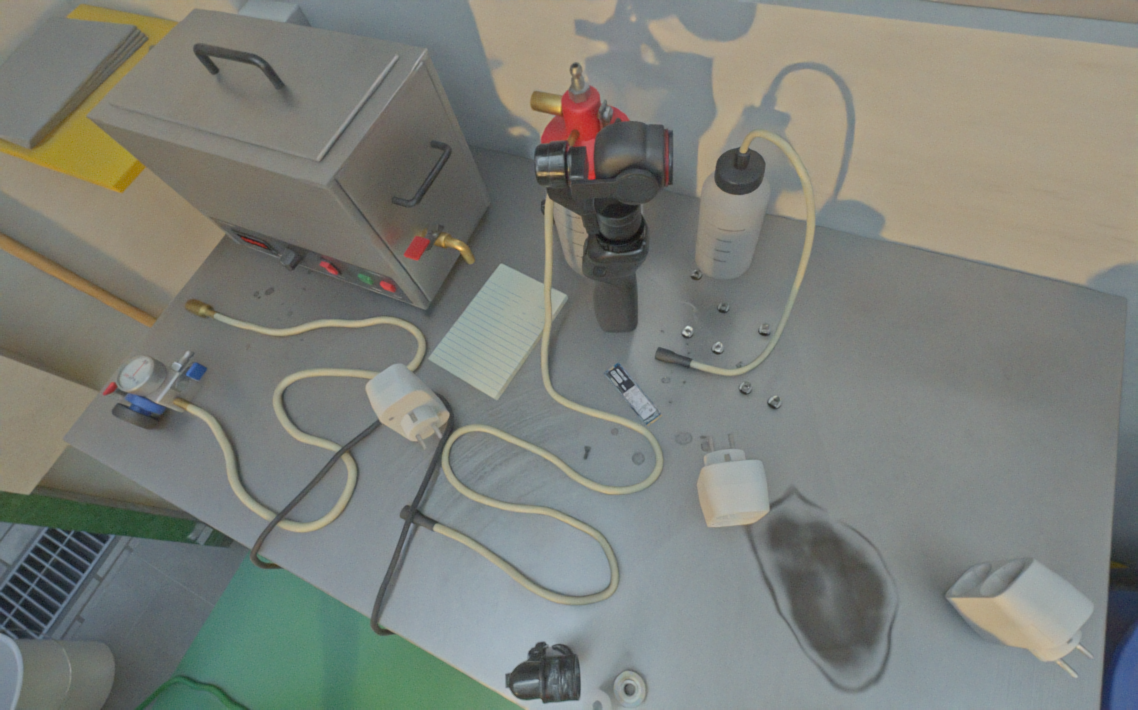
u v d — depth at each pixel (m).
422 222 0.594
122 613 1.485
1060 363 0.532
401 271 0.587
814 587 0.481
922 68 0.442
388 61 0.508
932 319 0.570
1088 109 0.418
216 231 1.281
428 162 0.571
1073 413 0.511
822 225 0.643
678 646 0.477
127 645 1.446
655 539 0.518
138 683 1.400
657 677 0.470
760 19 0.461
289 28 0.565
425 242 0.569
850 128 0.516
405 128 0.523
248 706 1.336
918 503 0.497
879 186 0.561
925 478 0.506
